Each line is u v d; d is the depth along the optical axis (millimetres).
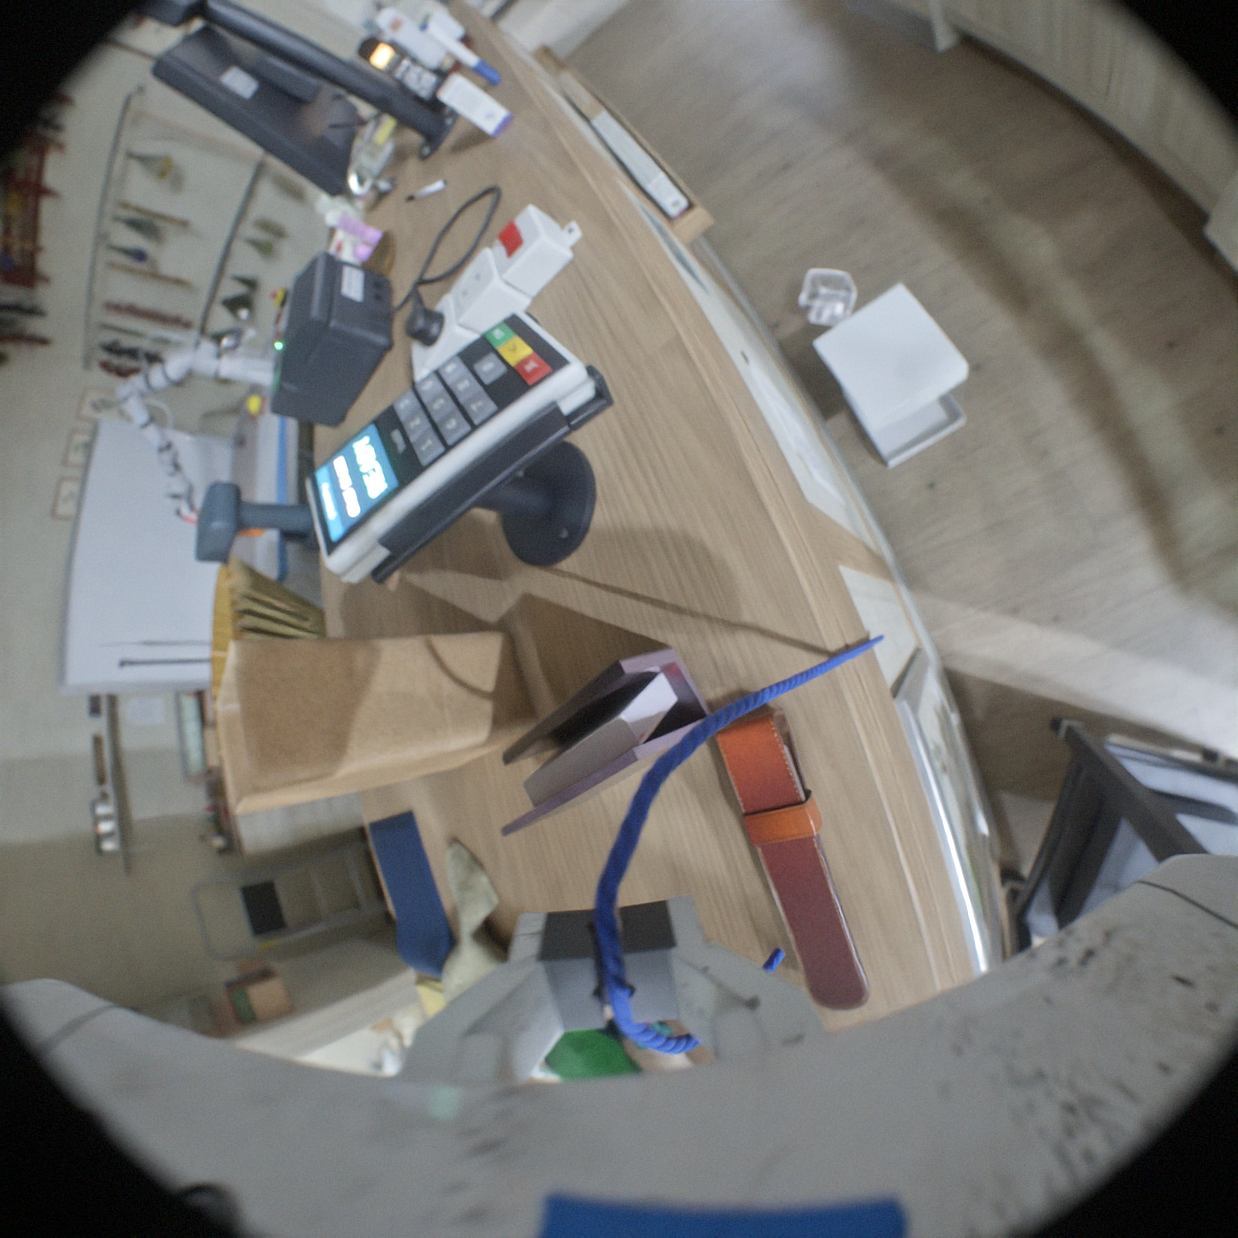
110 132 1039
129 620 1588
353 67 388
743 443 248
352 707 233
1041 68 560
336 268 466
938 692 604
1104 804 537
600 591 297
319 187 429
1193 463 582
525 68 533
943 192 865
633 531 284
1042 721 775
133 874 1488
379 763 233
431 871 425
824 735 212
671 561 267
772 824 203
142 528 1759
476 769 374
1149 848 295
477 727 287
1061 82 543
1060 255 716
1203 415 559
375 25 3121
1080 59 446
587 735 240
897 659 412
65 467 1811
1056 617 771
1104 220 634
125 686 1465
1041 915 577
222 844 1728
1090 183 635
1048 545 784
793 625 224
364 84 413
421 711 264
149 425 1309
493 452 212
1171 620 618
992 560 857
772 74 1128
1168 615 622
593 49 1706
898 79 882
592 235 317
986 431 861
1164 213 537
